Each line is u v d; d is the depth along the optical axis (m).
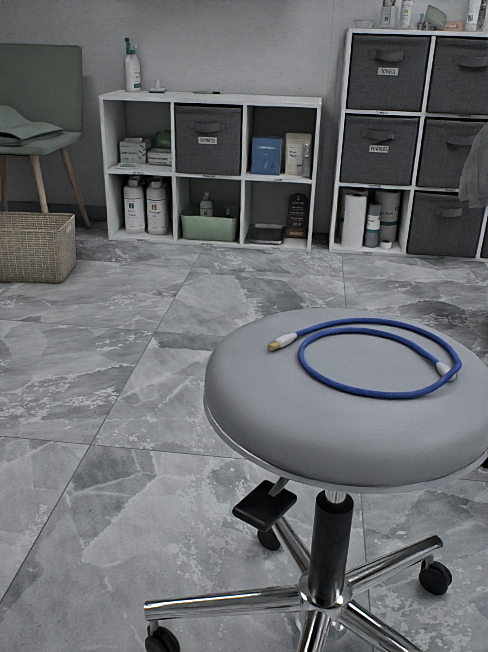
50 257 2.240
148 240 2.765
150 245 2.729
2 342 1.851
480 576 1.089
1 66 2.697
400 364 0.700
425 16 2.346
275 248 2.712
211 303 2.161
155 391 1.622
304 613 0.865
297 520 1.204
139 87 2.725
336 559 0.824
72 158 2.963
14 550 1.115
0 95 2.728
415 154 2.504
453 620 1.005
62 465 1.337
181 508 1.226
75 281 2.315
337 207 2.904
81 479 1.297
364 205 2.642
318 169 2.852
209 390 0.690
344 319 0.789
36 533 1.154
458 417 0.618
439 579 1.029
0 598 1.020
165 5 2.640
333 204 2.621
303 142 2.596
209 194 2.949
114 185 2.764
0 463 1.337
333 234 2.675
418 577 1.084
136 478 1.305
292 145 2.605
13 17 2.730
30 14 2.717
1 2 2.710
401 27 2.442
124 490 1.269
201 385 1.656
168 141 2.814
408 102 2.420
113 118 2.684
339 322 0.786
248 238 2.770
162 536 1.156
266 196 2.921
